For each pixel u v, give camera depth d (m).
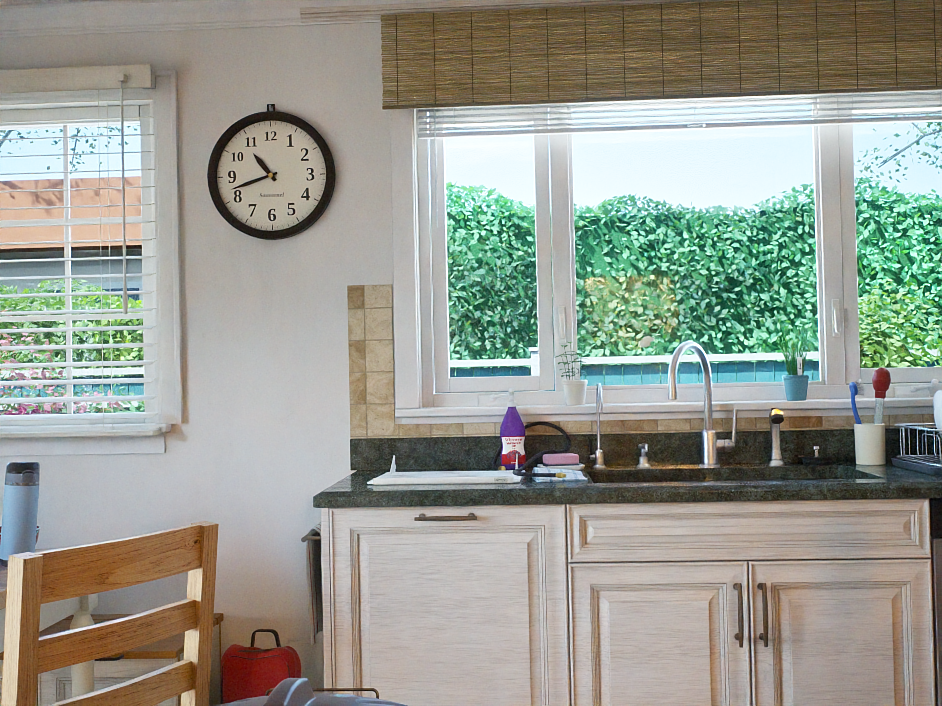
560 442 3.387
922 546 2.733
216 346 3.475
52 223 3.575
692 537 2.769
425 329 3.502
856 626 2.736
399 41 3.384
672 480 3.248
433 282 3.515
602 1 3.406
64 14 3.485
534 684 2.784
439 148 3.522
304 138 3.455
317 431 3.452
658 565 2.763
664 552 2.768
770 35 3.321
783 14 3.319
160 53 3.503
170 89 3.476
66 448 3.482
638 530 2.770
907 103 3.442
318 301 3.460
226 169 3.467
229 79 3.489
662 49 3.336
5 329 3.438
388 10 3.443
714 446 3.276
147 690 1.814
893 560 2.732
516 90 3.360
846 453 3.338
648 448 3.372
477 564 2.791
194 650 1.916
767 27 3.398
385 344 3.434
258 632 3.451
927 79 3.292
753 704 2.745
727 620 2.753
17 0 3.433
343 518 2.815
